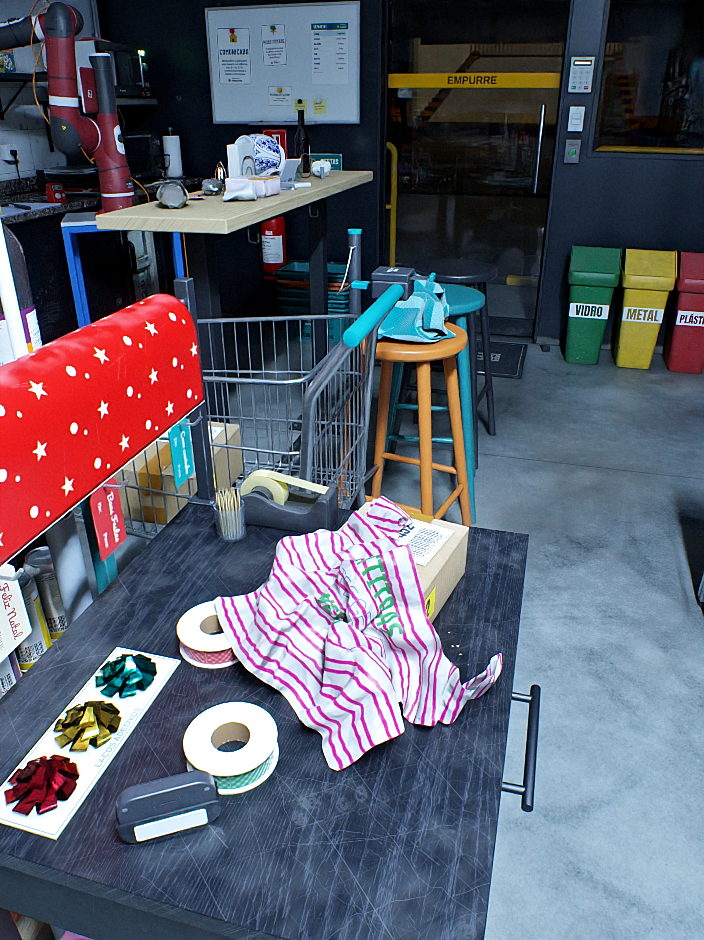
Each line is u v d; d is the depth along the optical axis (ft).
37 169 12.310
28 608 3.445
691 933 3.955
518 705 5.541
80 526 7.916
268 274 14.165
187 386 2.910
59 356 2.224
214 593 2.827
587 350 12.719
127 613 2.714
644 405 11.084
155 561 3.025
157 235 13.100
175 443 2.930
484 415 10.723
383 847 1.849
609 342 13.534
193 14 12.842
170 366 2.757
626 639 6.220
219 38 12.873
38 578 3.597
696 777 4.914
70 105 8.517
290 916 1.686
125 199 9.524
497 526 7.906
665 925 4.000
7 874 1.992
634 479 8.888
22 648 3.510
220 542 3.157
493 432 10.047
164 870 1.789
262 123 13.159
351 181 8.334
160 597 2.803
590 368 12.640
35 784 1.937
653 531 7.801
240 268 14.860
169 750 2.133
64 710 2.263
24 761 2.081
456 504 8.343
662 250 12.560
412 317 5.811
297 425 10.293
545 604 6.668
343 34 12.310
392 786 2.019
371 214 13.646
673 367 12.460
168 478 4.603
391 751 2.131
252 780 2.020
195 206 5.996
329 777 2.047
